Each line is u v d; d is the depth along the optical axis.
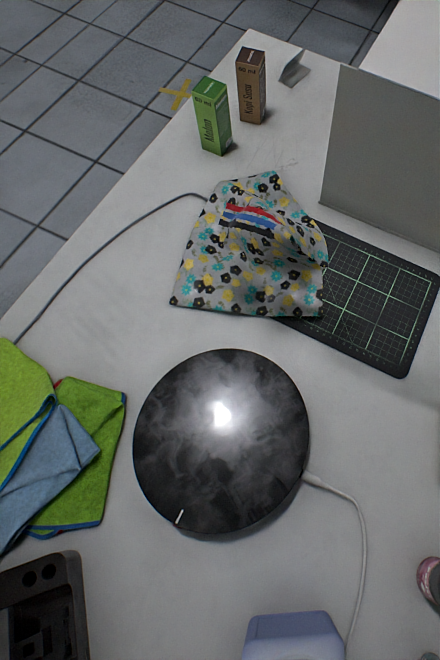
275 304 0.650
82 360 0.597
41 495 0.492
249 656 0.377
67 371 0.589
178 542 0.514
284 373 0.575
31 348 0.598
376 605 0.504
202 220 0.706
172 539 0.514
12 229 1.486
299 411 0.555
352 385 0.616
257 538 0.523
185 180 0.748
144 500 0.529
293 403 0.559
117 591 0.488
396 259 0.713
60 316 0.621
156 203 0.721
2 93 1.752
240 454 0.526
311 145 0.810
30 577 0.465
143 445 0.520
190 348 0.618
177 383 0.556
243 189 0.707
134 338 0.617
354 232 0.732
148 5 2.081
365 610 0.501
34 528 0.496
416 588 0.515
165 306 0.643
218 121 0.712
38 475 0.498
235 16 2.104
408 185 0.631
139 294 0.647
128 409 0.574
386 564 0.523
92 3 2.050
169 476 0.508
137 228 0.697
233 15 2.106
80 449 0.518
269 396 0.560
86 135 1.696
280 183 0.733
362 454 0.576
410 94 0.512
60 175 1.602
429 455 0.584
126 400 0.579
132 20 2.022
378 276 0.696
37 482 0.498
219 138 0.739
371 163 0.626
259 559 0.513
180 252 0.685
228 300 0.641
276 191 0.736
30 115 1.715
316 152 0.803
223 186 0.722
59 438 0.511
